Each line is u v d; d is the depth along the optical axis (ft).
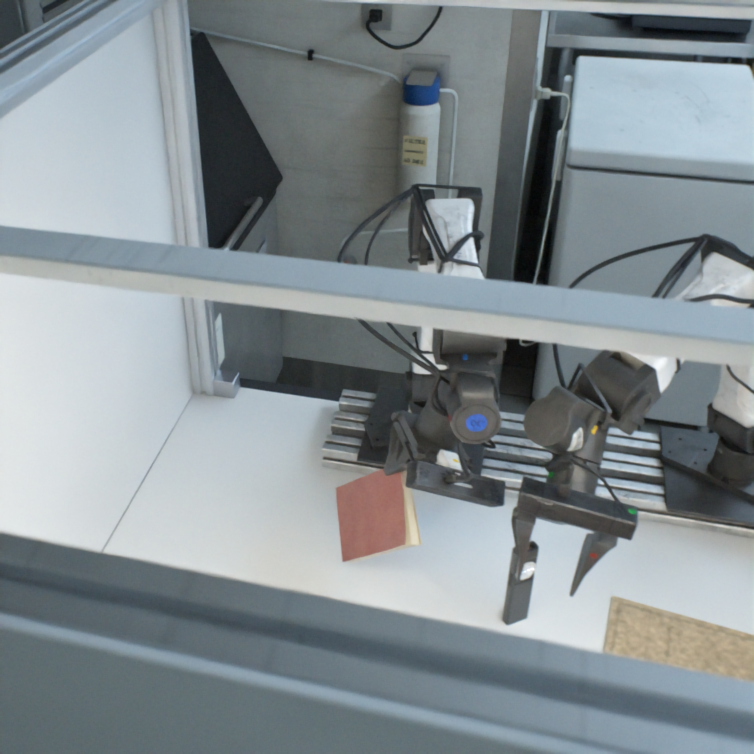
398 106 7.449
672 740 1.024
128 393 4.681
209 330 5.388
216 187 6.862
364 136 7.670
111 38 3.742
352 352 8.891
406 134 7.214
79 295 4.030
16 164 3.414
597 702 1.098
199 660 1.129
